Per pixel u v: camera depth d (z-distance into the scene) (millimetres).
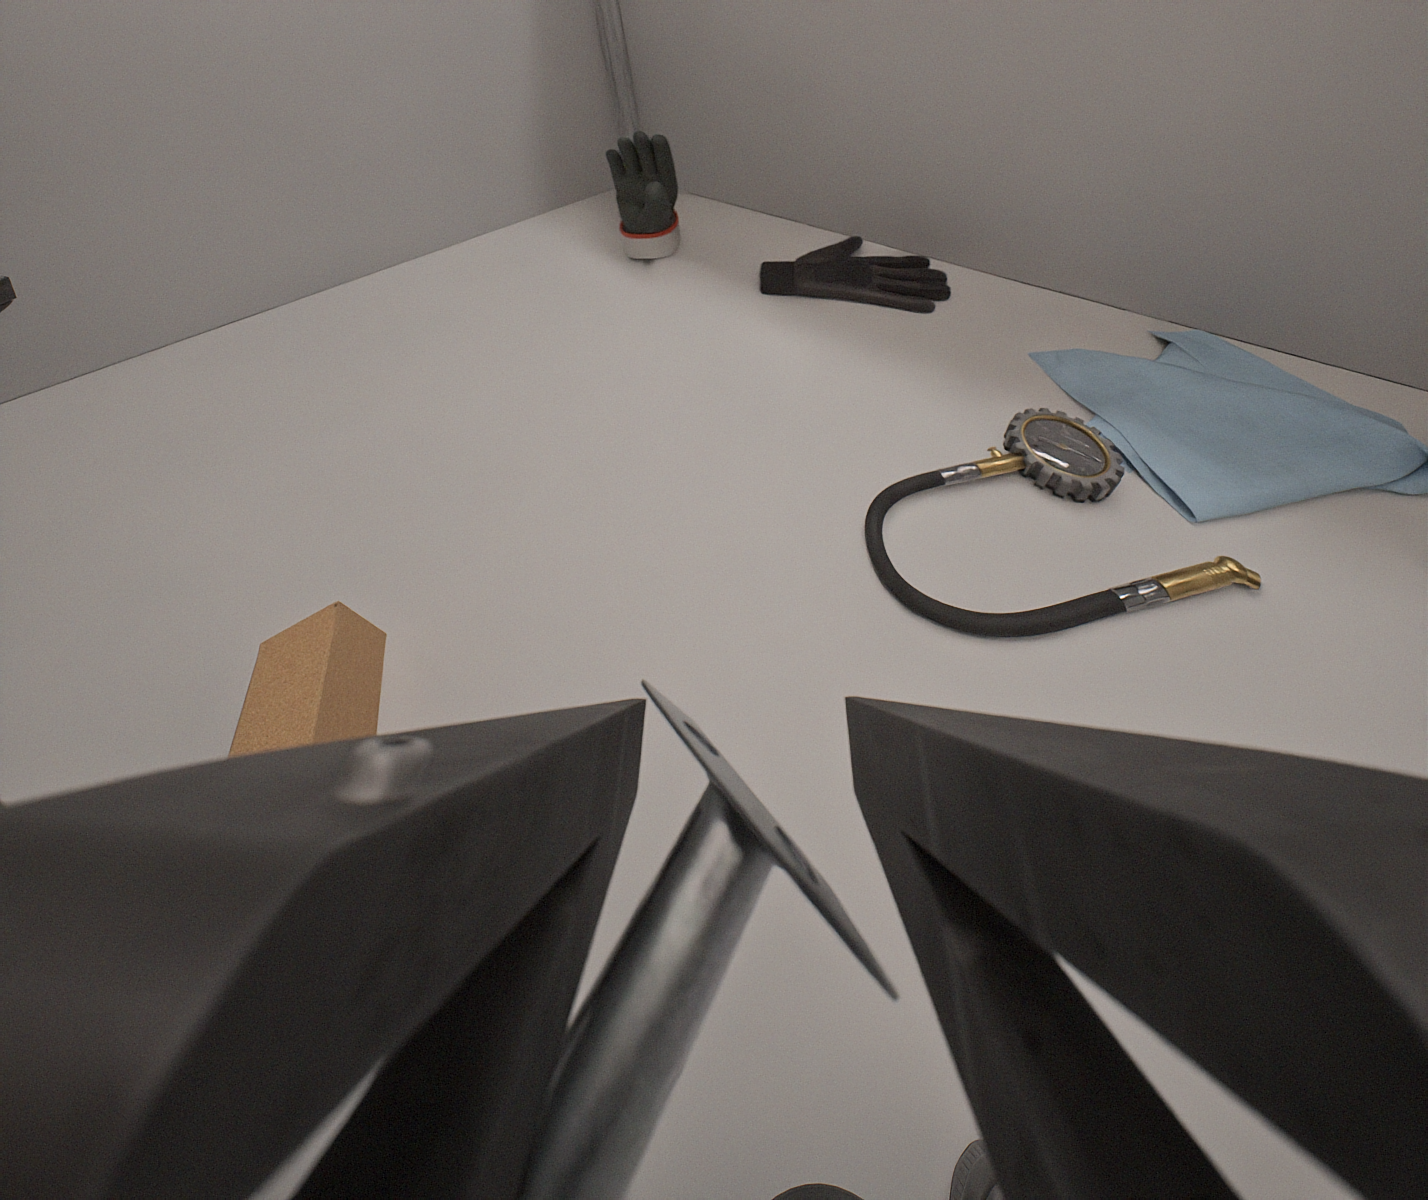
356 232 620
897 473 351
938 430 386
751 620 268
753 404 416
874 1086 151
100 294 464
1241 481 327
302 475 361
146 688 247
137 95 443
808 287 559
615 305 564
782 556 299
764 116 714
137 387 454
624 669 249
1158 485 334
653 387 438
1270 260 435
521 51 715
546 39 740
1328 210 397
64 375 463
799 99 662
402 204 653
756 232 743
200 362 486
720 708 234
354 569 298
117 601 284
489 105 703
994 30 481
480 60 673
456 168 694
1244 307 464
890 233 676
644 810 205
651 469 359
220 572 298
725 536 311
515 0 684
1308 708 229
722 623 267
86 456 382
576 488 346
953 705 233
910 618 267
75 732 232
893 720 52
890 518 320
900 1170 140
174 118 466
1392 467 330
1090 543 302
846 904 182
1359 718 226
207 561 304
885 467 356
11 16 381
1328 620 262
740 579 288
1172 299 499
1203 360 436
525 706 237
